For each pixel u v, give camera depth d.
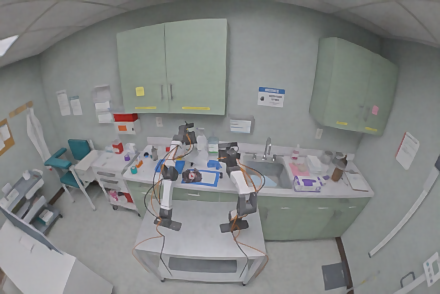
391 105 0.943
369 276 0.843
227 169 1.013
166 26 0.986
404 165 0.808
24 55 1.009
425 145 0.558
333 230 1.558
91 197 2.347
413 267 0.382
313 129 1.581
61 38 1.222
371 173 1.283
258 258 0.972
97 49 1.391
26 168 1.561
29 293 0.415
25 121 1.481
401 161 0.850
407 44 0.517
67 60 1.463
